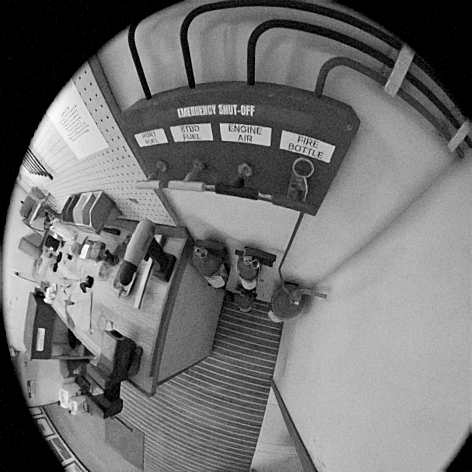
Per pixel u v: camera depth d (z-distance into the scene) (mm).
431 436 66
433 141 89
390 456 110
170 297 523
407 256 213
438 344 116
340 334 423
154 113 130
